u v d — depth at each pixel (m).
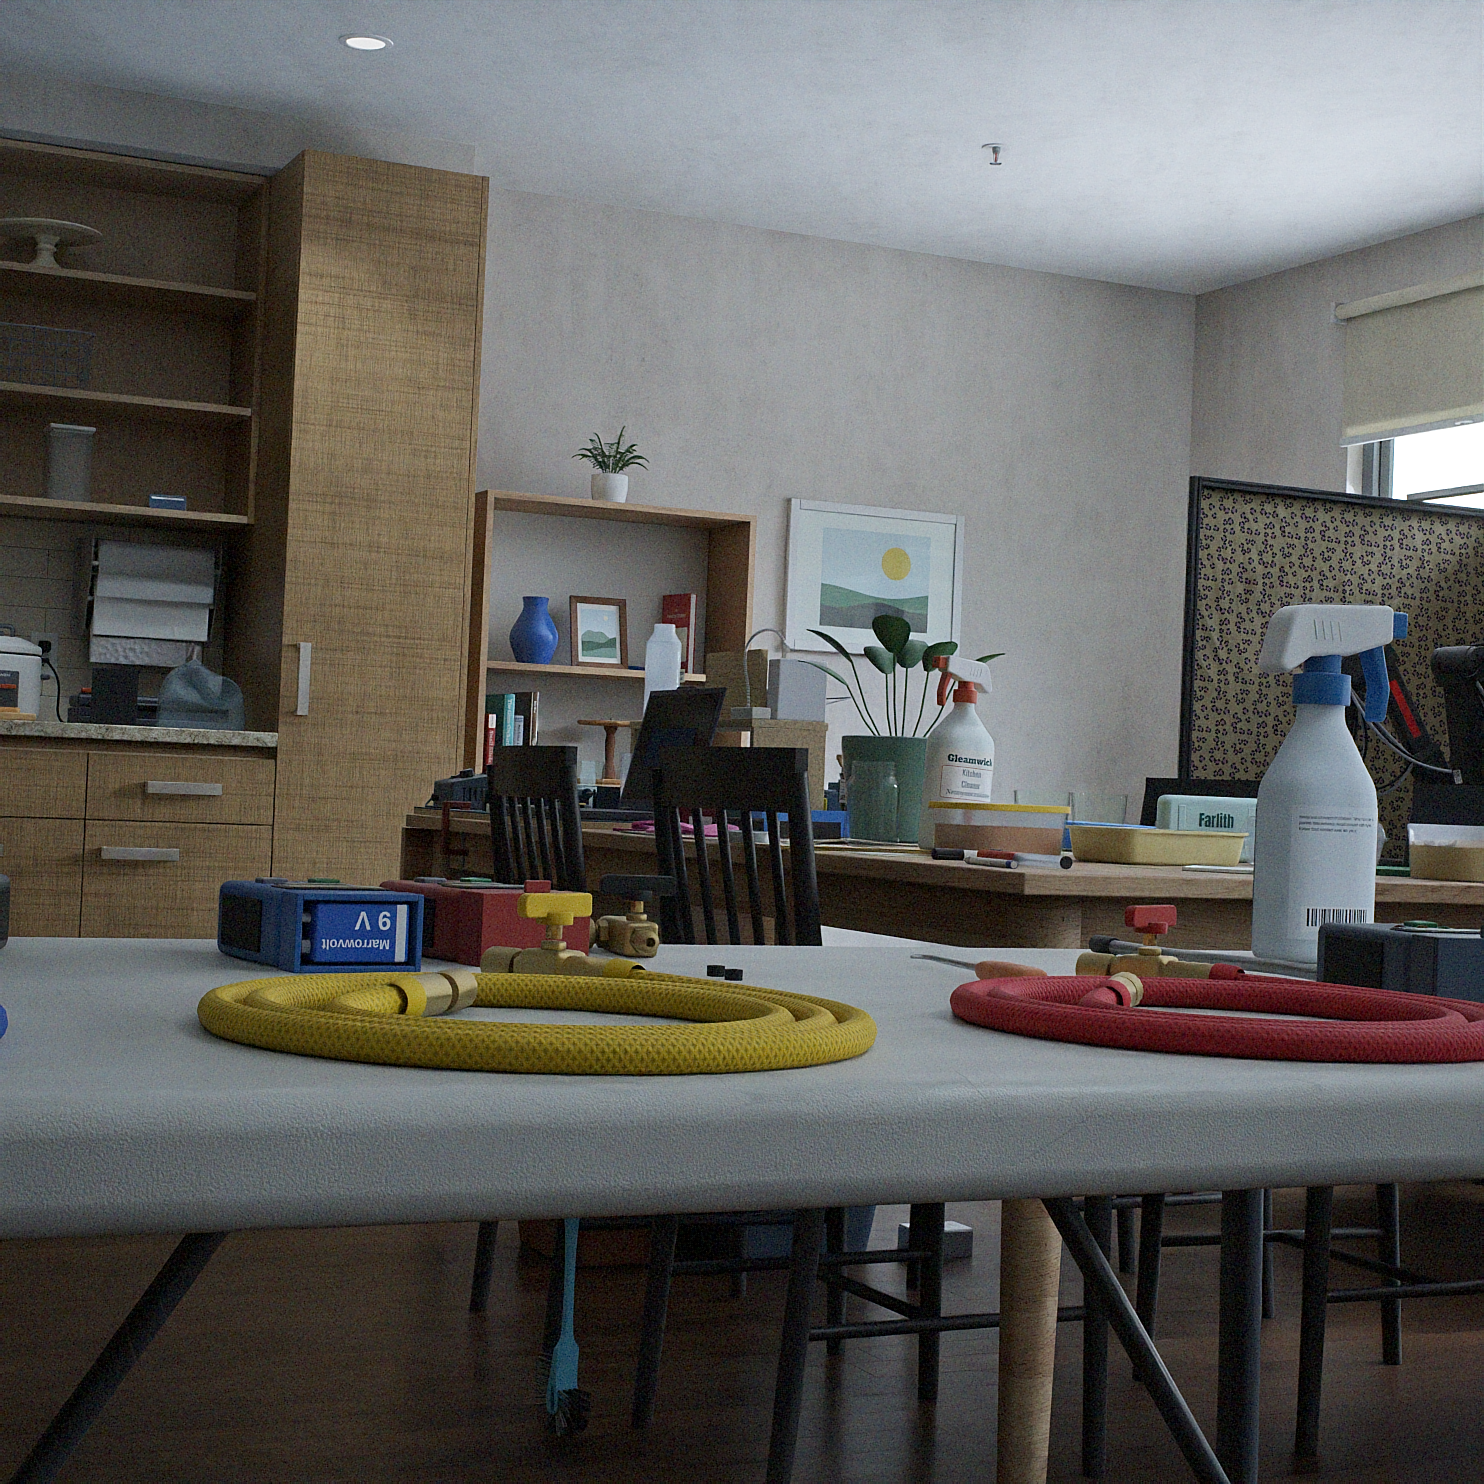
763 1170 0.708
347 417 5.825
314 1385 3.168
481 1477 2.784
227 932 1.095
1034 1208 2.635
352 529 5.831
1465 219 6.546
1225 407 7.515
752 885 2.820
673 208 6.831
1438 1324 3.843
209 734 5.667
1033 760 7.425
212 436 6.311
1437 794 3.529
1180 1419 1.116
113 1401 3.044
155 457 6.247
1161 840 3.090
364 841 5.845
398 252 5.880
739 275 6.990
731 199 6.698
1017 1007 0.889
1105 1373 2.891
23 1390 3.077
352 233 5.830
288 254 5.879
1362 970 1.116
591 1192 0.685
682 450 6.912
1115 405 7.554
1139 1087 0.770
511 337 6.687
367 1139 0.656
